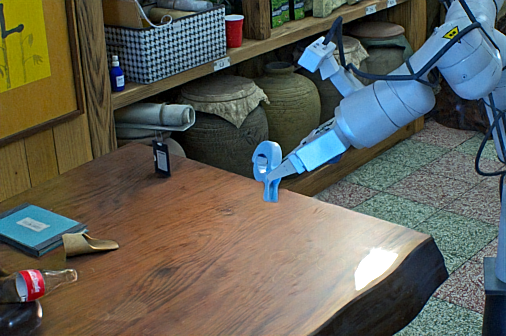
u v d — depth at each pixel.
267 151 1.195
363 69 3.584
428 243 1.589
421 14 3.990
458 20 1.030
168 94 3.184
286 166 1.135
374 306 1.428
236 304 1.412
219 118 2.993
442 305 2.739
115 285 1.487
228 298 1.431
